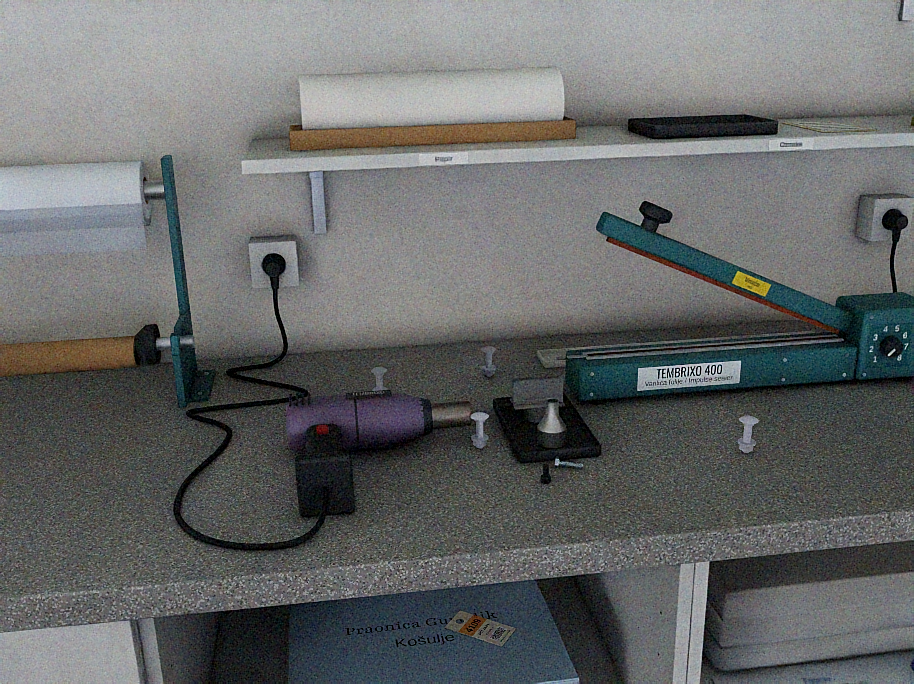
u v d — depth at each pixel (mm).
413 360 1575
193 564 987
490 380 1478
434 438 1275
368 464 1204
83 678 1019
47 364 1354
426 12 1485
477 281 1642
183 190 1520
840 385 1423
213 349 1613
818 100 1624
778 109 1619
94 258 1535
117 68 1447
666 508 1077
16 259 1517
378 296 1625
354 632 1296
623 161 1610
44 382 1516
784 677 1368
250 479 1171
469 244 1618
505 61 1527
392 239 1596
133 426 1338
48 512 1102
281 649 1464
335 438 1152
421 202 1582
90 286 1548
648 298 1698
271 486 1152
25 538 1046
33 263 1523
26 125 1454
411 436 1229
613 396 1372
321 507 1045
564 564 1013
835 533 1052
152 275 1557
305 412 1200
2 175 1354
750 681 1361
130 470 1203
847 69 1614
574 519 1058
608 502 1094
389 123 1363
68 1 1407
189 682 1225
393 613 1336
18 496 1142
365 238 1589
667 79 1575
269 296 1597
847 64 1611
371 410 1209
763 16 1564
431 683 1192
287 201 1550
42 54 1425
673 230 1663
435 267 1623
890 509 1062
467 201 1593
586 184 1613
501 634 1282
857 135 1381
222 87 1478
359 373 1522
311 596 981
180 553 1008
